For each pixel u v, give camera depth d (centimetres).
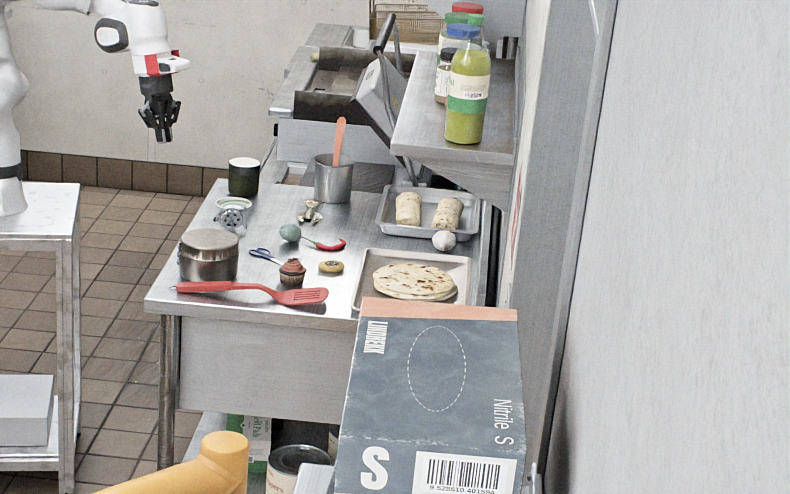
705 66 65.6
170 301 334.8
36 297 531.6
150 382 476.8
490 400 109.2
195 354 349.8
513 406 108.6
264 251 366.3
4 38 367.0
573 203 125.0
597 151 116.7
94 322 515.6
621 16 109.6
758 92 52.5
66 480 406.5
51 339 501.2
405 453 103.0
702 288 59.5
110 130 631.8
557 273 236.5
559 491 115.1
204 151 632.3
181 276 348.1
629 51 100.5
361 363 113.4
